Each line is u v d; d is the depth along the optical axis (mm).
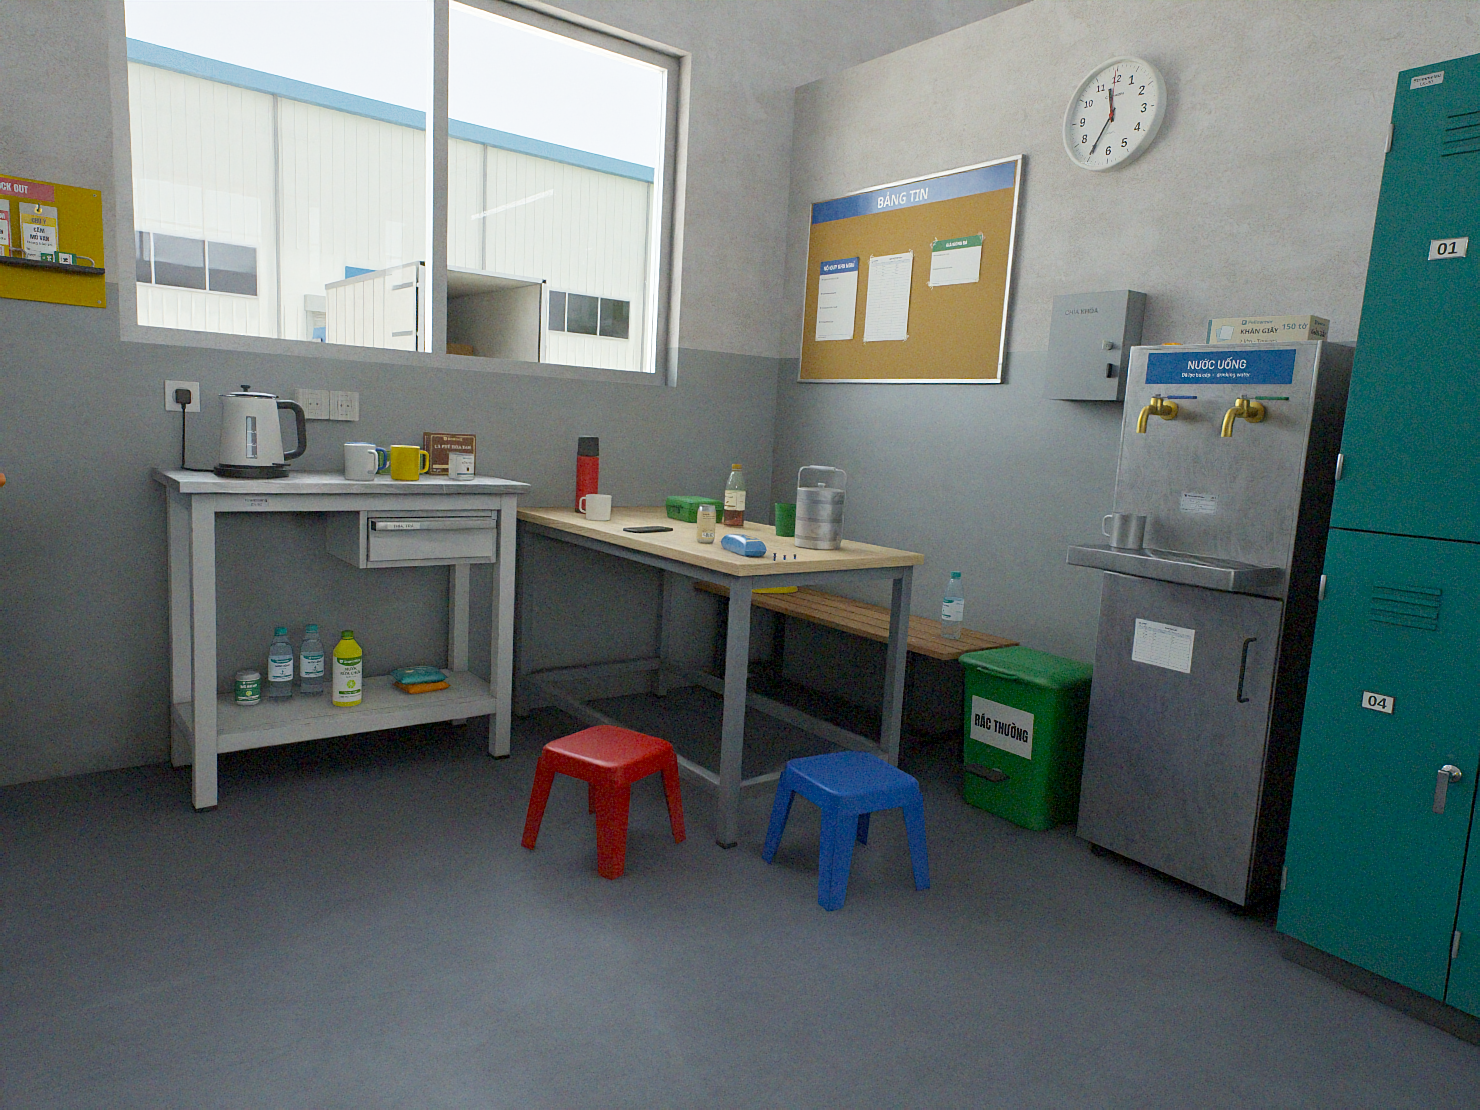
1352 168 2378
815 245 3849
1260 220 2545
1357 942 2006
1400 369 1907
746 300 3937
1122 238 2845
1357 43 2365
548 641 3617
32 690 2701
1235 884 2300
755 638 4214
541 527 3287
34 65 2526
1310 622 2287
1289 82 2483
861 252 3652
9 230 2521
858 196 3654
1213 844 2336
